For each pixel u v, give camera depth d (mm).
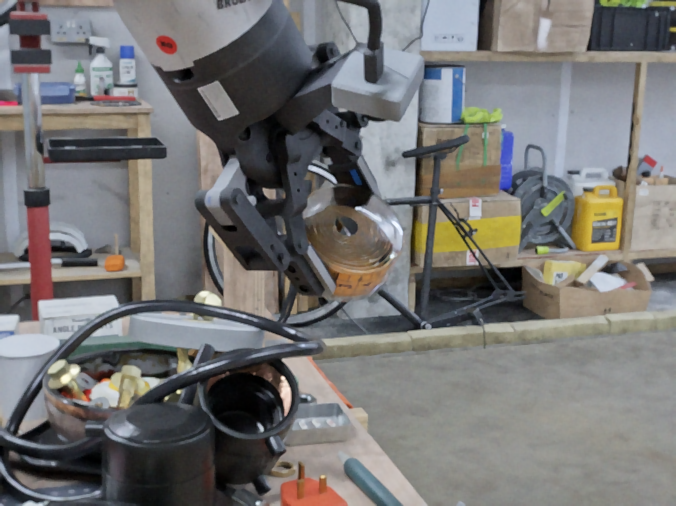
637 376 3509
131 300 4061
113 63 3816
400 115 474
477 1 3866
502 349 3759
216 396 930
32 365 1072
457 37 3876
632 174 4282
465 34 3884
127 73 3768
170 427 805
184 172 4003
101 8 3755
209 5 459
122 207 3959
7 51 3688
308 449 1037
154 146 2484
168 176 3986
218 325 1068
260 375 928
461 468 2772
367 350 3620
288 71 494
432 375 3474
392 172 3917
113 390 1015
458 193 4018
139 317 1056
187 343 1023
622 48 4181
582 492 2649
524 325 3826
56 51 3742
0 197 3805
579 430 3043
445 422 3080
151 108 3459
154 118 3914
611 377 3494
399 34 3790
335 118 562
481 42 4065
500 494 2628
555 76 4417
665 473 2770
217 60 474
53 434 1029
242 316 1079
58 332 1267
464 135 3872
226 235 517
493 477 2723
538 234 4315
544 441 2959
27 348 1132
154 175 3968
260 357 877
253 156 511
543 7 3903
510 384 3407
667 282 4662
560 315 3935
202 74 479
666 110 4639
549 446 2926
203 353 955
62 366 973
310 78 506
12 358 1065
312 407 1106
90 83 3808
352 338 3633
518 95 4383
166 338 1026
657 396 3329
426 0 3804
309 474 981
